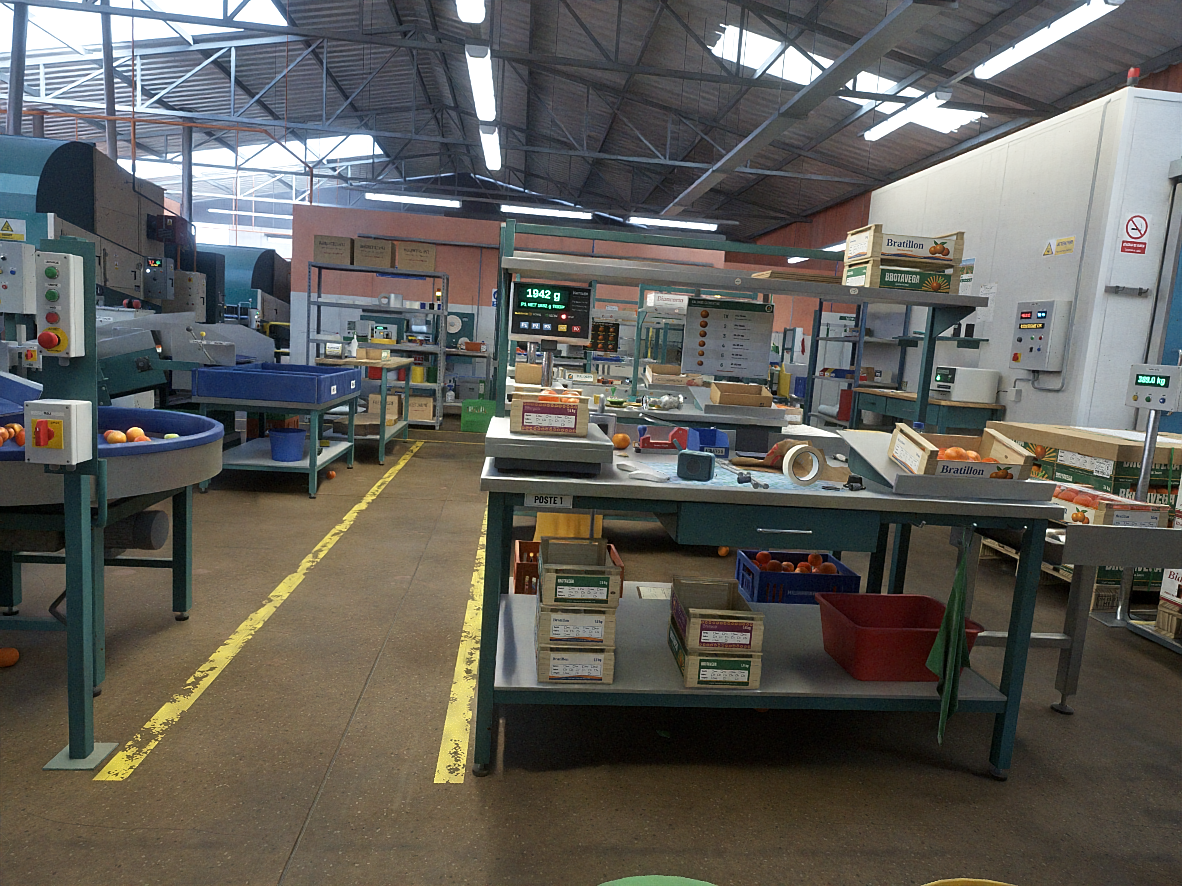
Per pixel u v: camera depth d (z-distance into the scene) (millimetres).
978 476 1985
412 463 6368
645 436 2396
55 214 8105
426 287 12311
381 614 2982
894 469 2075
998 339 5572
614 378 6372
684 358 2555
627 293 12653
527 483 1818
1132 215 4605
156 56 12896
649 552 4155
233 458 4901
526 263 2175
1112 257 4632
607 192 21924
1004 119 10496
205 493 4777
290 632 2748
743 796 1936
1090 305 4690
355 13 12229
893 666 2091
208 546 3693
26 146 8367
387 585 3321
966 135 11394
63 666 2366
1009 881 1686
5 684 2230
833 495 1902
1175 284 4592
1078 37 8125
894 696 2028
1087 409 4752
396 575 3464
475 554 3882
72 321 1690
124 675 2337
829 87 5410
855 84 9241
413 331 11749
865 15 8843
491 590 1876
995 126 10787
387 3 12021
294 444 4912
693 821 1818
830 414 7570
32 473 1961
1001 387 5506
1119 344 4713
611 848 1700
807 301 15936
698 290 2533
